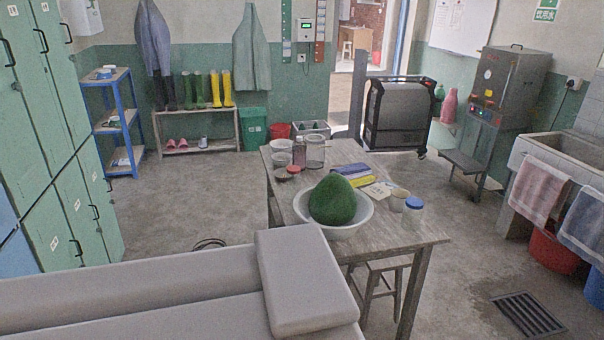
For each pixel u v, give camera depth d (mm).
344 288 235
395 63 4390
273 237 283
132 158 3144
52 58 1468
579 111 2357
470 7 3254
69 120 1582
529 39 2689
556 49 2482
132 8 3206
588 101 2292
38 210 1248
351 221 1486
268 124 4076
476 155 3381
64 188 1469
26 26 1280
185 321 223
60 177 1442
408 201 1408
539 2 2574
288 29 3624
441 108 3522
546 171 2035
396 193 1606
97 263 1750
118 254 2083
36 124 1290
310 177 1839
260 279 267
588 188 1815
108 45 3293
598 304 1972
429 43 3928
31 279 256
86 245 1638
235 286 262
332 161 2018
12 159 1121
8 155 1102
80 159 1665
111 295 246
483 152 3286
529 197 2173
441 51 3752
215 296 259
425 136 3629
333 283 239
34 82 1303
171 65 3516
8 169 1095
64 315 234
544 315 1941
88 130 1801
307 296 229
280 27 3614
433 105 3475
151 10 3134
